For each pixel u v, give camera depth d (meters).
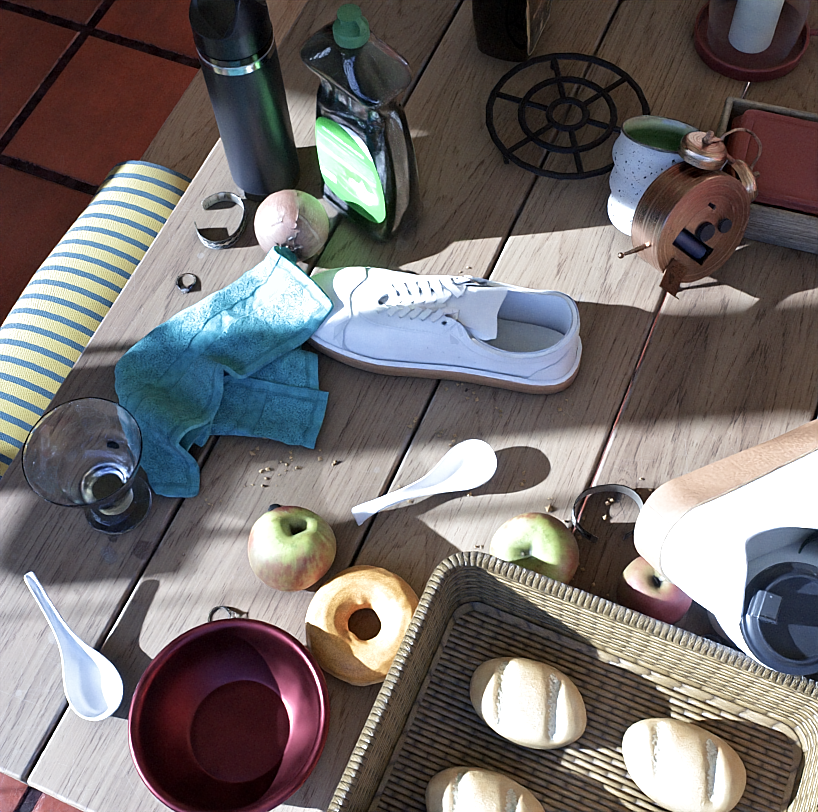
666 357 1.123
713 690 0.957
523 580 0.936
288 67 1.317
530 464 1.075
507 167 1.238
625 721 0.955
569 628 0.977
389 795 0.935
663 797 0.897
